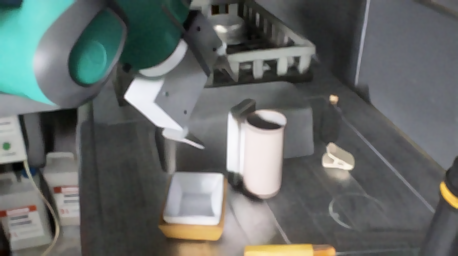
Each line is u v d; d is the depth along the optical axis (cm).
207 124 82.3
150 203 77.0
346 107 107.5
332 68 124.7
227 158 86.1
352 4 110.1
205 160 85.1
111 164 85.7
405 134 96.6
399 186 82.2
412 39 90.1
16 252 153.5
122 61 51.0
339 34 118.4
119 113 103.4
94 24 39.9
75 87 40.2
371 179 84.0
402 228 72.5
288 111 85.8
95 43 40.5
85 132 93.1
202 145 65.0
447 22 79.4
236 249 68.4
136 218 73.7
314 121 102.2
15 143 121.1
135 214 74.5
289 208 76.8
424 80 88.3
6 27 41.4
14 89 42.9
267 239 70.4
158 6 47.8
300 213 75.7
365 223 73.6
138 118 101.6
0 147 120.2
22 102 112.9
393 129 99.2
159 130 88.5
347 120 102.2
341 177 84.5
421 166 87.1
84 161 84.3
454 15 79.8
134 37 47.3
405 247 67.3
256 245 69.2
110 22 41.5
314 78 122.1
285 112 85.7
